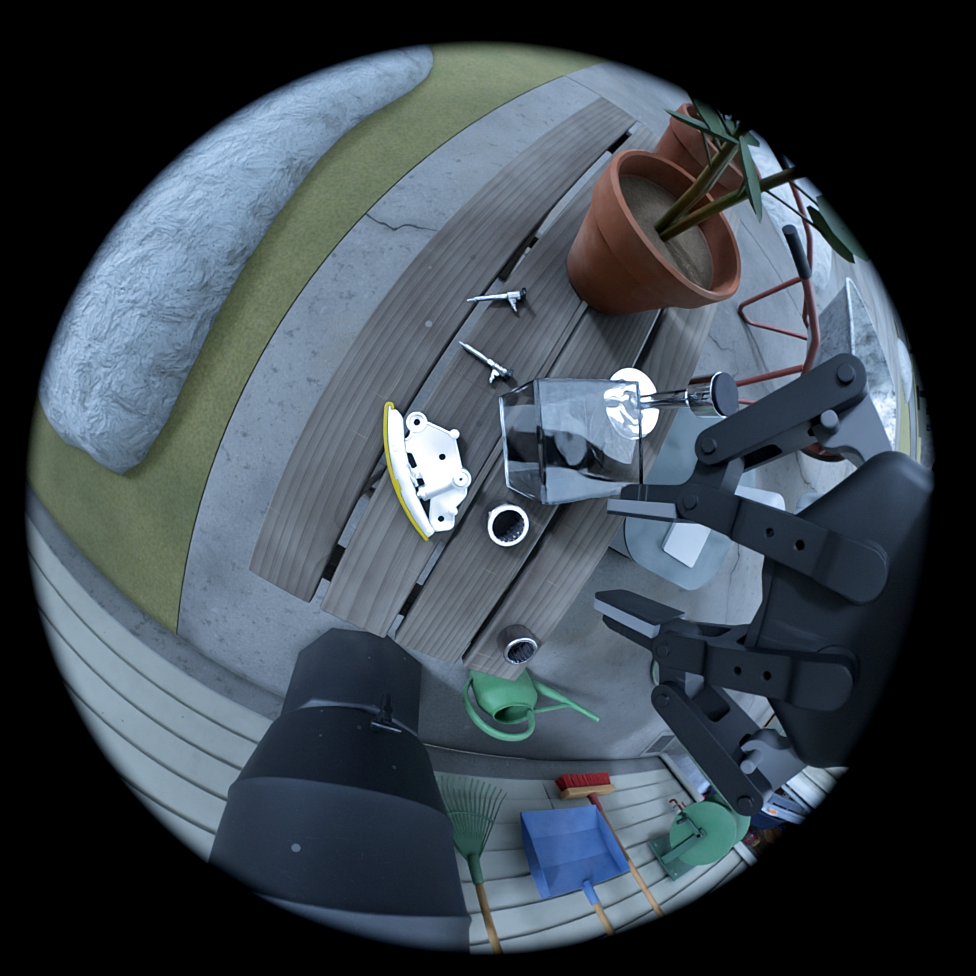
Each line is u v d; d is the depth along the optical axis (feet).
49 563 1.184
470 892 1.362
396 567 0.809
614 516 0.925
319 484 0.724
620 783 3.701
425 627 0.862
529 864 1.726
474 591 0.871
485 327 0.734
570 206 0.695
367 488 1.770
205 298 1.670
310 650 2.517
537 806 2.813
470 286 0.703
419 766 1.572
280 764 1.106
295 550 0.740
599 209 0.435
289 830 0.721
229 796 0.884
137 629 1.882
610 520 0.924
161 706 1.492
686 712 0.231
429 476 0.759
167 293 1.349
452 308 0.707
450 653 0.898
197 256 1.382
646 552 2.061
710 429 0.256
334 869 0.605
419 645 0.870
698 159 0.450
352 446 0.726
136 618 1.967
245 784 0.929
